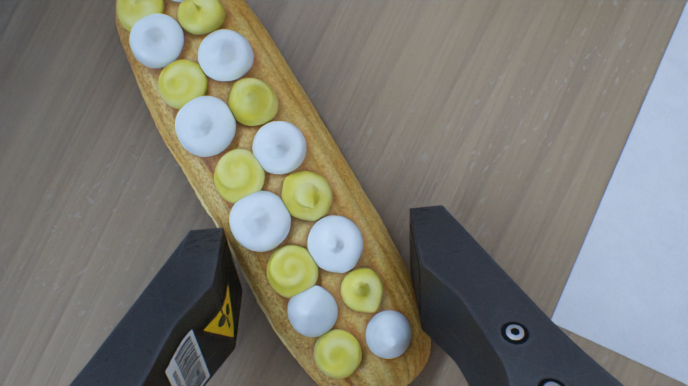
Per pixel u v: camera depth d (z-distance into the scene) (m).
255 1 0.175
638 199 0.164
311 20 0.174
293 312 0.135
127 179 0.171
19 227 0.171
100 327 0.167
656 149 0.165
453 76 0.170
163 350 0.119
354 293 0.138
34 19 0.177
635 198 0.164
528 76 0.169
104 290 0.168
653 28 0.169
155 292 0.131
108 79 0.174
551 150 0.167
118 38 0.176
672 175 0.164
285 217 0.137
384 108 0.170
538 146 0.167
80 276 0.169
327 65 0.172
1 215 0.172
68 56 0.176
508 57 0.170
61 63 0.176
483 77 0.170
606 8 0.170
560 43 0.170
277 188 0.143
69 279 0.169
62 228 0.170
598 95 0.168
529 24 0.171
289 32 0.174
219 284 0.136
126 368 0.115
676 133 0.166
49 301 0.168
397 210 0.167
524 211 0.165
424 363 0.151
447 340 0.137
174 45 0.144
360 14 0.173
